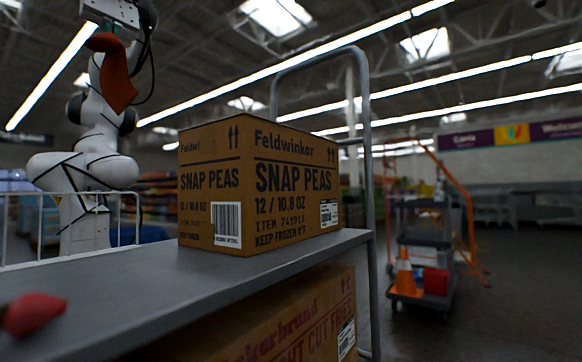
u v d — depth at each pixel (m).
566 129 6.647
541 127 6.932
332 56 0.835
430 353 1.699
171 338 0.372
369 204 0.736
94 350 0.202
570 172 6.584
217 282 0.324
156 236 2.297
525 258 3.890
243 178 0.454
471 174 7.840
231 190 0.470
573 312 2.202
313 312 0.528
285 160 0.549
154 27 0.806
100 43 0.538
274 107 0.979
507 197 6.907
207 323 0.412
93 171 0.714
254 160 0.473
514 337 1.857
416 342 1.825
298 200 0.581
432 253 4.324
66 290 0.308
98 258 0.464
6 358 0.180
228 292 0.309
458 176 8.039
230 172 0.474
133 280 0.339
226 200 0.477
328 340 0.570
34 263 0.428
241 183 0.456
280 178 0.532
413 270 2.960
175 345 0.354
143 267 0.399
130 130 0.991
